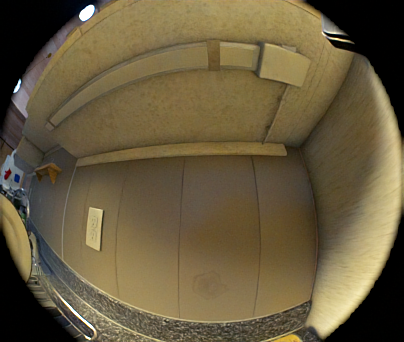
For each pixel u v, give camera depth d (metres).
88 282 0.171
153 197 0.266
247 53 0.095
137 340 0.077
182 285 0.185
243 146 0.286
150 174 0.290
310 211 0.212
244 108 0.201
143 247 0.223
